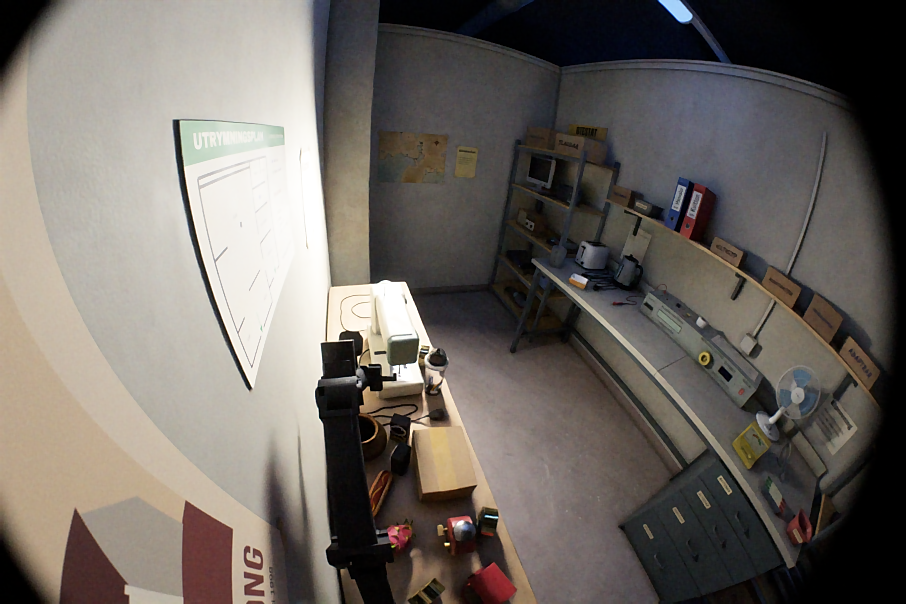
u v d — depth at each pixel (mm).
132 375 101
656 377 979
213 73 160
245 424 257
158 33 70
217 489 160
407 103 1962
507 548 537
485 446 1617
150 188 117
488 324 2726
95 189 69
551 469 1460
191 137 153
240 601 113
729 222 925
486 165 2436
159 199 130
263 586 159
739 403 732
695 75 794
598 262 1836
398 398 964
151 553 63
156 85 92
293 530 309
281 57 361
